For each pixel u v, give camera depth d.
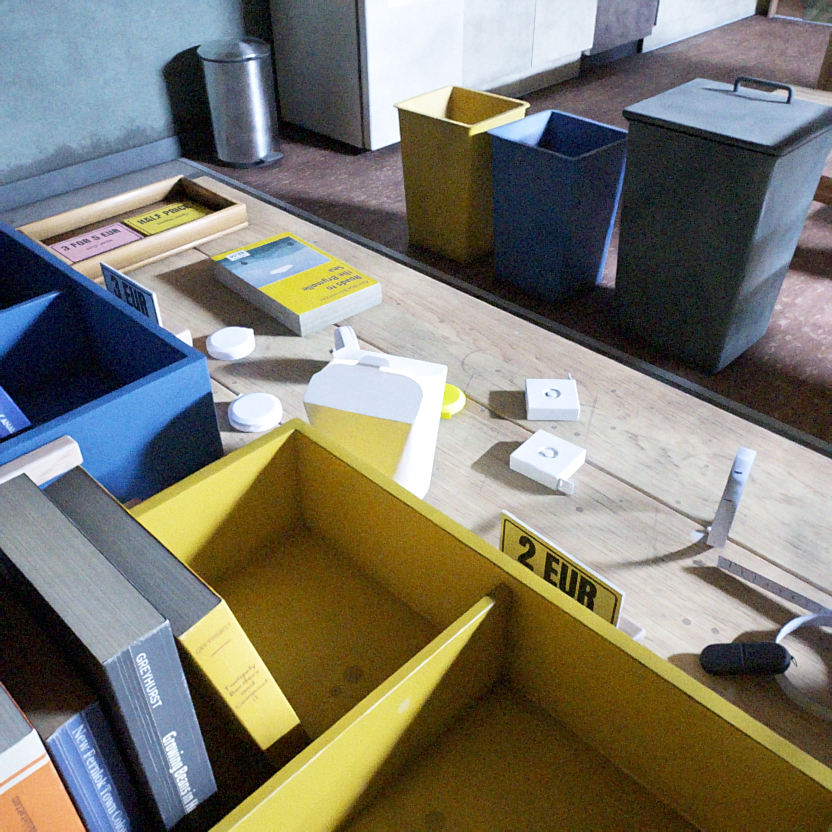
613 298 2.540
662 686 0.460
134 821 0.414
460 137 2.462
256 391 0.863
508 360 0.904
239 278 1.003
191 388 0.718
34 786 0.334
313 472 0.644
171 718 0.380
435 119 2.494
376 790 0.505
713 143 1.893
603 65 4.574
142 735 0.370
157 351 0.757
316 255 1.044
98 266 1.037
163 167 3.432
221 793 0.511
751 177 1.878
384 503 0.588
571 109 3.978
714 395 2.138
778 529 0.699
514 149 2.338
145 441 0.706
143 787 0.401
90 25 3.047
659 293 2.207
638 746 0.501
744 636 0.613
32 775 0.331
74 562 0.377
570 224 2.344
